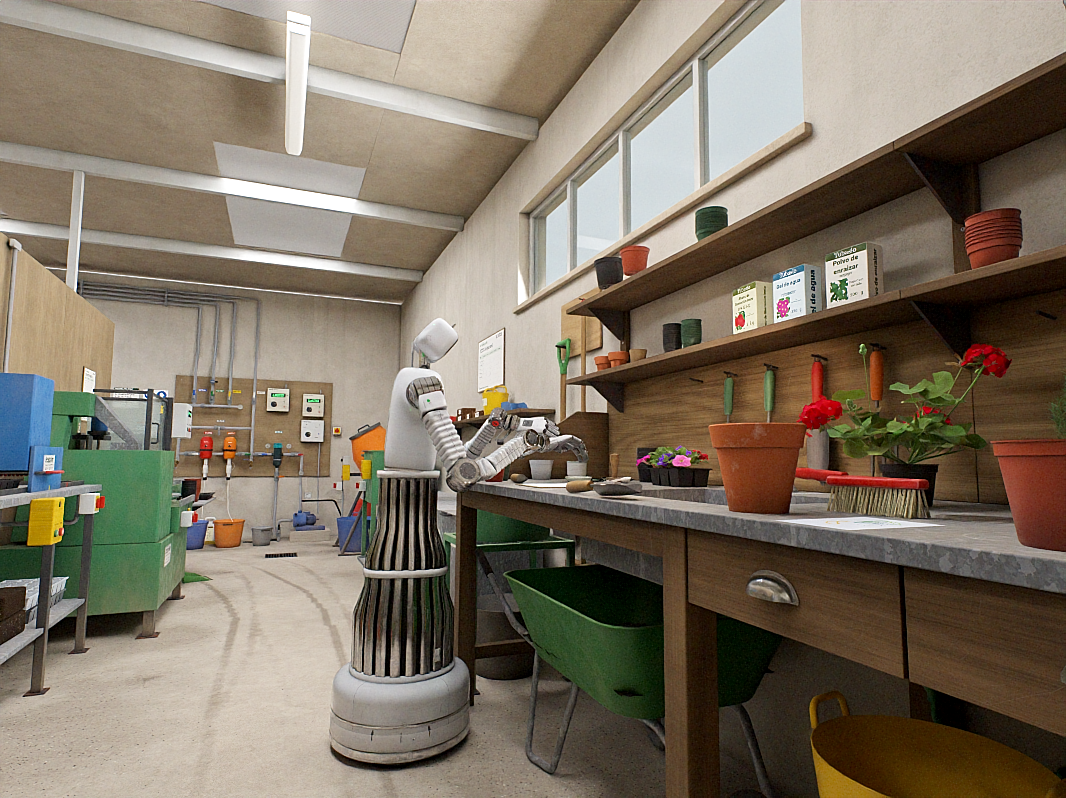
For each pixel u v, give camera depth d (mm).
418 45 3185
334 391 7786
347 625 3580
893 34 1583
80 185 4353
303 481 7563
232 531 6621
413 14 2965
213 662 2929
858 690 1597
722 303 2153
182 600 4187
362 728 1940
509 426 2451
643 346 2615
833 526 819
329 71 3381
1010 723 1271
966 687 655
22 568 3144
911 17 1539
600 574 2272
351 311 7946
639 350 2378
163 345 7112
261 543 6731
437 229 5728
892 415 1511
